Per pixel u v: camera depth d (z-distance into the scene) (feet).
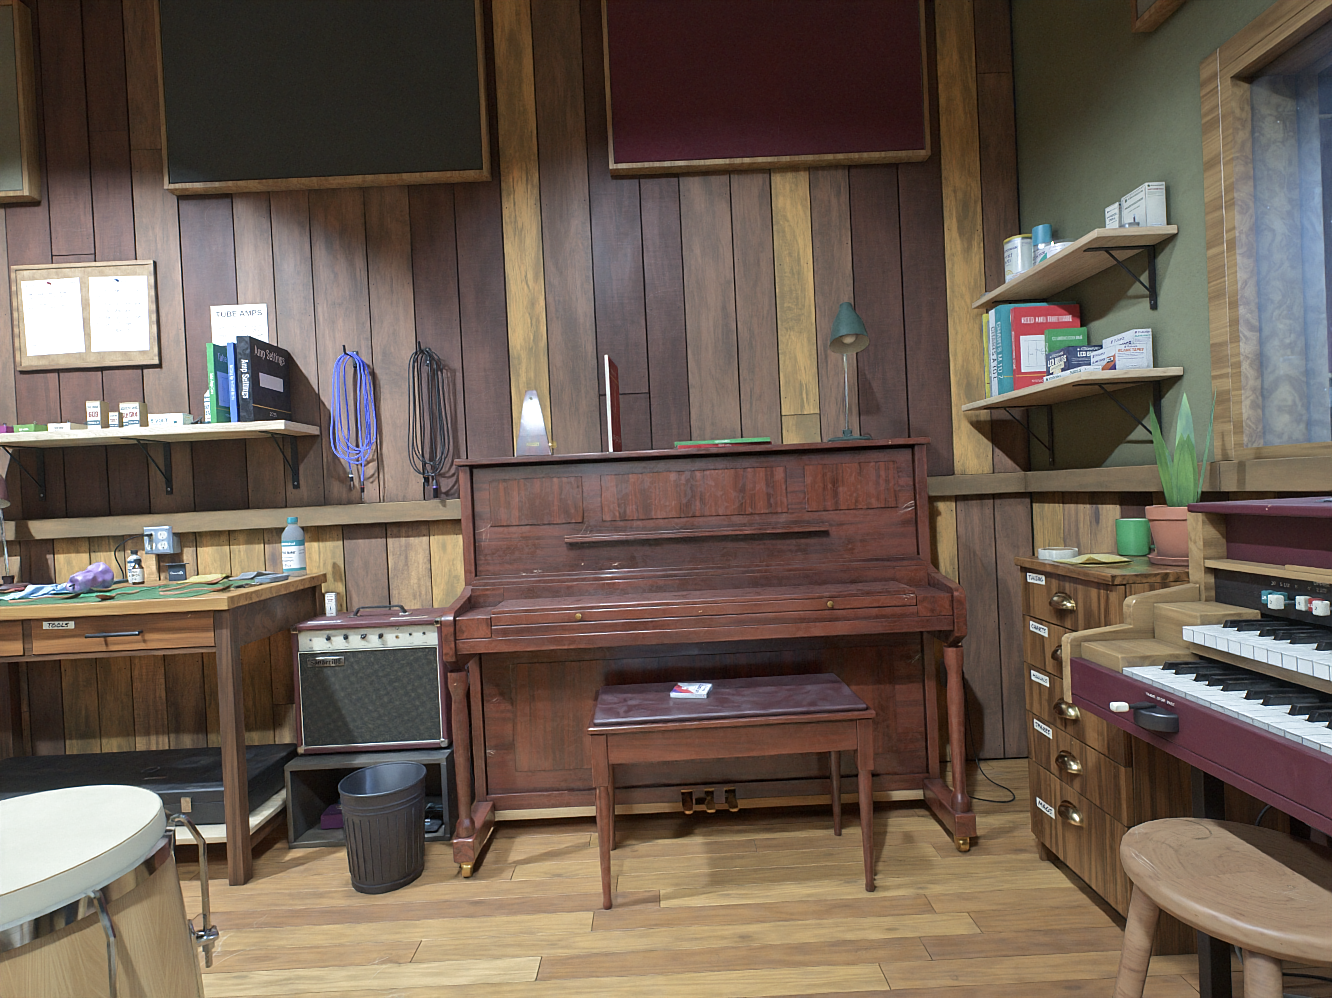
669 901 6.068
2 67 8.414
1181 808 5.086
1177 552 5.347
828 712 6.035
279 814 7.387
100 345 8.587
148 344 8.591
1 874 2.217
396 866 6.441
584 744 7.360
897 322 8.698
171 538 8.504
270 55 8.433
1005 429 8.715
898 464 7.378
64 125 8.599
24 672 8.674
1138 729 3.646
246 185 8.448
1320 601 3.442
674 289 8.671
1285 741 2.803
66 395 8.638
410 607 8.699
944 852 6.648
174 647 6.635
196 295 8.637
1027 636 6.358
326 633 7.554
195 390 8.650
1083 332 7.385
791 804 7.345
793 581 7.118
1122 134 6.770
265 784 7.422
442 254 8.647
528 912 6.006
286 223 8.632
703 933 5.608
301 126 8.445
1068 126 7.620
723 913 5.859
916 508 7.356
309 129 8.446
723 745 5.987
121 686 8.683
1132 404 6.812
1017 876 6.193
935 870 6.350
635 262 8.660
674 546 7.350
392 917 6.028
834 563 7.305
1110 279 7.048
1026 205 8.534
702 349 8.683
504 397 8.671
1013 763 8.622
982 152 8.674
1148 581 5.066
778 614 6.532
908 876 6.276
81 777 7.412
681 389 8.685
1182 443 5.311
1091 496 7.518
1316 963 2.545
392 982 5.208
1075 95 7.471
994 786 8.009
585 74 8.630
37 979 2.139
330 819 7.600
